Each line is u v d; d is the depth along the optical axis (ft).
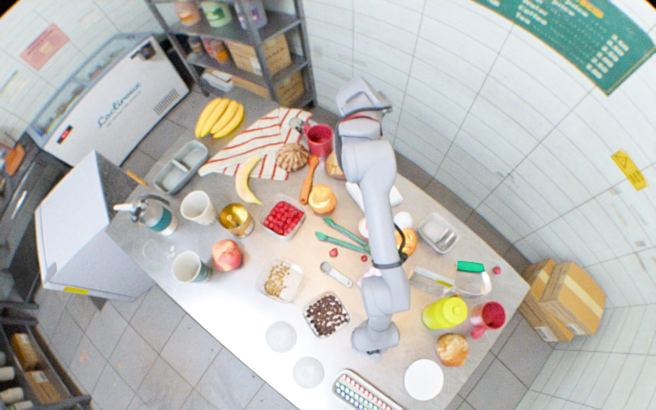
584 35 0.929
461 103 3.649
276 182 3.447
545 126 2.874
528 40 1.691
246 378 6.456
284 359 3.512
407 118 4.878
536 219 4.837
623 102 1.395
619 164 2.294
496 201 5.341
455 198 6.187
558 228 4.522
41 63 1.990
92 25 2.288
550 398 5.320
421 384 3.454
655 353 3.082
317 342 3.494
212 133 3.326
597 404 3.953
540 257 5.713
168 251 3.516
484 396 6.311
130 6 2.634
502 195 5.039
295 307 3.489
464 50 2.558
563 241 4.685
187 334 6.468
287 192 3.448
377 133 1.572
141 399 6.558
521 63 2.152
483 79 2.883
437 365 3.415
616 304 4.576
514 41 1.863
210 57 4.545
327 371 3.501
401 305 1.915
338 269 3.461
